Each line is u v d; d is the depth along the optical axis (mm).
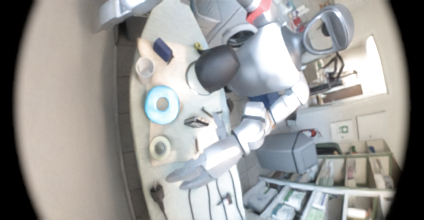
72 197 172
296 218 1269
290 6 1515
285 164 1472
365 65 3236
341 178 1400
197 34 466
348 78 3886
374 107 1290
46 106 136
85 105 330
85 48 325
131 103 303
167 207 302
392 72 997
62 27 174
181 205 325
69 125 217
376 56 2232
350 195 840
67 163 184
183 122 376
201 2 1351
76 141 243
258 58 395
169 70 377
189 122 332
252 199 1414
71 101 235
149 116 298
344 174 1366
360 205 901
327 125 2022
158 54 355
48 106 142
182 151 357
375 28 1124
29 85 95
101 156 440
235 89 558
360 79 3463
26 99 89
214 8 1189
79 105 283
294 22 1432
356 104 1547
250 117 274
